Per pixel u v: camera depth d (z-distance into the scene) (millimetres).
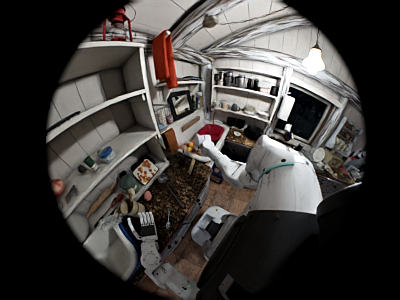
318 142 659
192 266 415
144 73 255
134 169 553
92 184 147
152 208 419
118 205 326
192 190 561
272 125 969
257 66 701
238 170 409
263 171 120
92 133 252
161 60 341
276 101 738
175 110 866
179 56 551
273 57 477
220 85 962
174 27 283
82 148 200
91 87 167
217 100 1250
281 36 307
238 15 230
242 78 796
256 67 716
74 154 151
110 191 357
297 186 52
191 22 237
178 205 466
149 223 272
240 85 865
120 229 166
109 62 154
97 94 216
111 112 341
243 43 575
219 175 1276
